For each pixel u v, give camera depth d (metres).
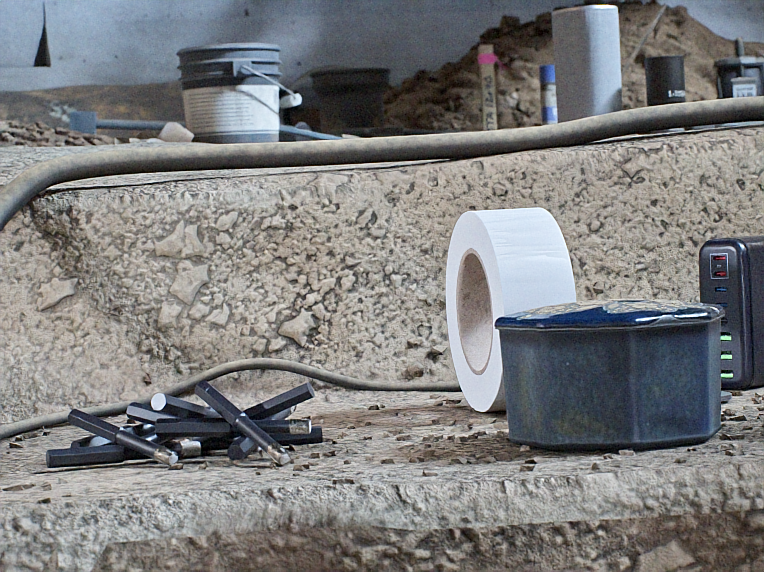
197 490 0.840
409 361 1.234
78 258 1.241
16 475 0.928
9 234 1.247
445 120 6.056
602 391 0.889
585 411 0.893
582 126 1.317
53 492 0.858
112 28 6.574
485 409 1.078
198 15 6.666
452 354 1.136
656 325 0.886
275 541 0.775
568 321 0.891
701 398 0.901
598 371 0.889
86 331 1.228
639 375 0.886
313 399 1.206
